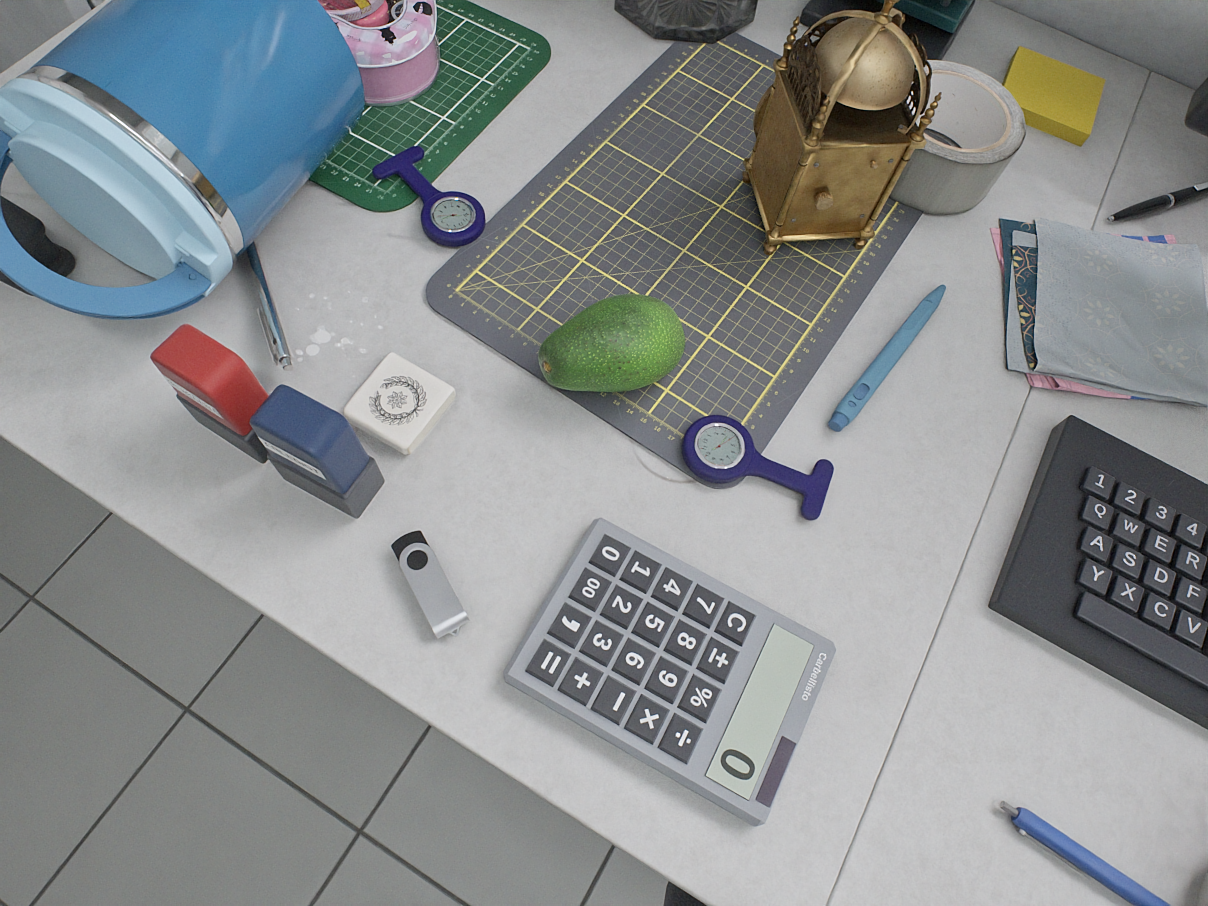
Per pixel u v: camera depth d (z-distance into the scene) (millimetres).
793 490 460
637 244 527
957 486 470
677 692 391
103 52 384
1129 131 621
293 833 1013
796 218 505
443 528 434
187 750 1045
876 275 531
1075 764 404
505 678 392
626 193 546
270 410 372
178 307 443
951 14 619
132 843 993
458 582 422
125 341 470
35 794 1008
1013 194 579
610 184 549
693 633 404
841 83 419
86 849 986
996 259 550
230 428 412
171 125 389
